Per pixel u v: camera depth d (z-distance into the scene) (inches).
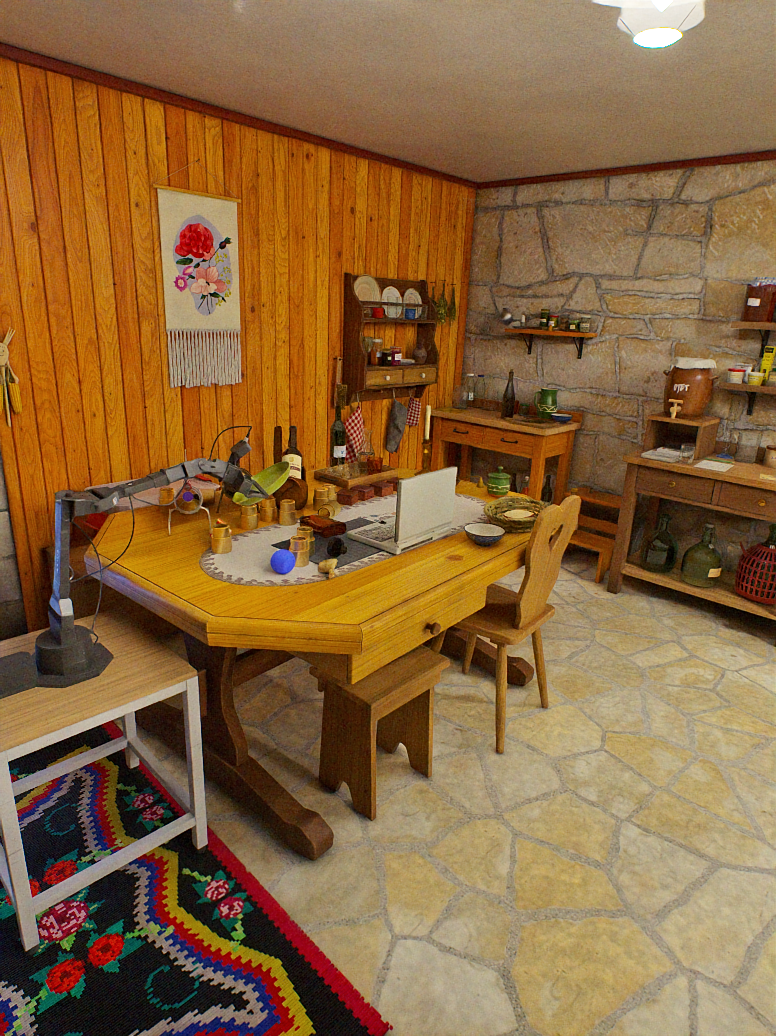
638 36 47.99
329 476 107.93
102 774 81.96
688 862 73.03
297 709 97.33
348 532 82.37
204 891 66.34
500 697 88.23
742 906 67.82
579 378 158.88
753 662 116.89
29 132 92.05
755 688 108.59
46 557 108.75
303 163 126.98
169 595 65.07
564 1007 57.11
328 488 94.97
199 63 90.75
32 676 60.23
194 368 119.92
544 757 89.30
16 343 97.46
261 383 132.76
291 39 81.06
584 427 160.67
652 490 132.50
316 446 148.02
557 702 102.12
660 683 108.79
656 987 59.19
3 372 95.85
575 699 103.13
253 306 126.49
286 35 79.92
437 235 160.59
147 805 77.30
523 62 85.06
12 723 54.97
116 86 97.99
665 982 59.69
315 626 60.32
